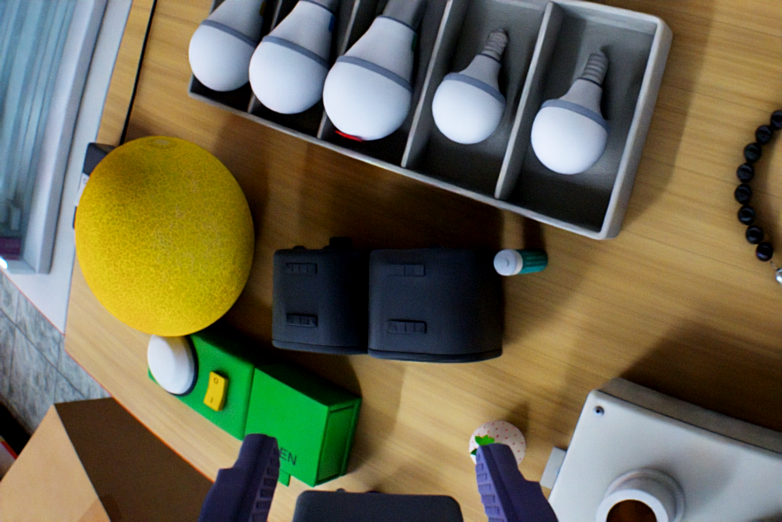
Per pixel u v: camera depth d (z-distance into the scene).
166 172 0.476
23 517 1.297
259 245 0.571
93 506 1.191
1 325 2.270
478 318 0.435
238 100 0.595
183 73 0.636
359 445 0.510
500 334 0.458
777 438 0.376
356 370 0.519
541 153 0.438
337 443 0.493
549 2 0.466
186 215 0.469
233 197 0.512
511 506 0.190
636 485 0.358
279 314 0.475
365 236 0.530
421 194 0.515
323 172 0.553
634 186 0.454
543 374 0.461
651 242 0.445
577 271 0.462
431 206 0.511
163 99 0.644
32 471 1.296
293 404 0.489
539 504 0.191
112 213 0.453
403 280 0.439
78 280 0.679
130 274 0.451
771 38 0.430
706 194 0.435
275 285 0.482
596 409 0.392
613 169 0.457
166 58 0.650
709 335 0.422
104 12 0.741
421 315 0.430
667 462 0.372
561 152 0.429
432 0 0.528
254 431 0.501
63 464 1.245
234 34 0.547
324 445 0.480
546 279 0.470
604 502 0.357
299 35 0.519
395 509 0.123
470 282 0.436
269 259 0.565
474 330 0.430
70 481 1.231
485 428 0.441
